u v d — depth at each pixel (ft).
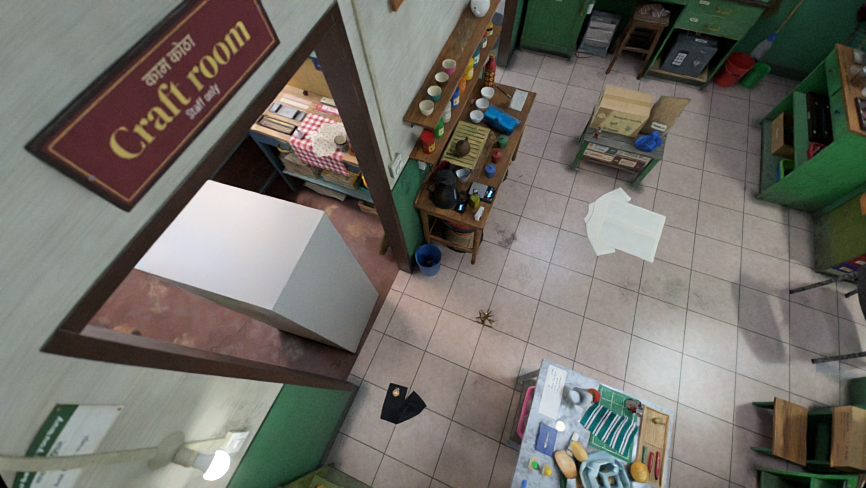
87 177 1.795
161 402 2.790
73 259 1.893
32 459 1.943
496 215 9.959
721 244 9.376
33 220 1.675
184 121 2.162
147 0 1.819
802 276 8.939
